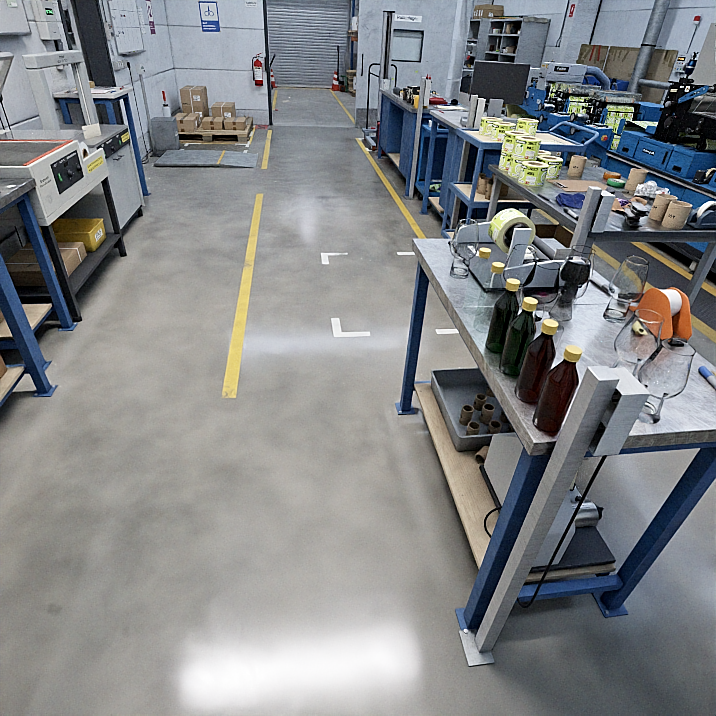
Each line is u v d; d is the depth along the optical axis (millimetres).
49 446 1958
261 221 4341
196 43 7785
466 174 3711
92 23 4802
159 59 7061
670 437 972
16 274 2693
